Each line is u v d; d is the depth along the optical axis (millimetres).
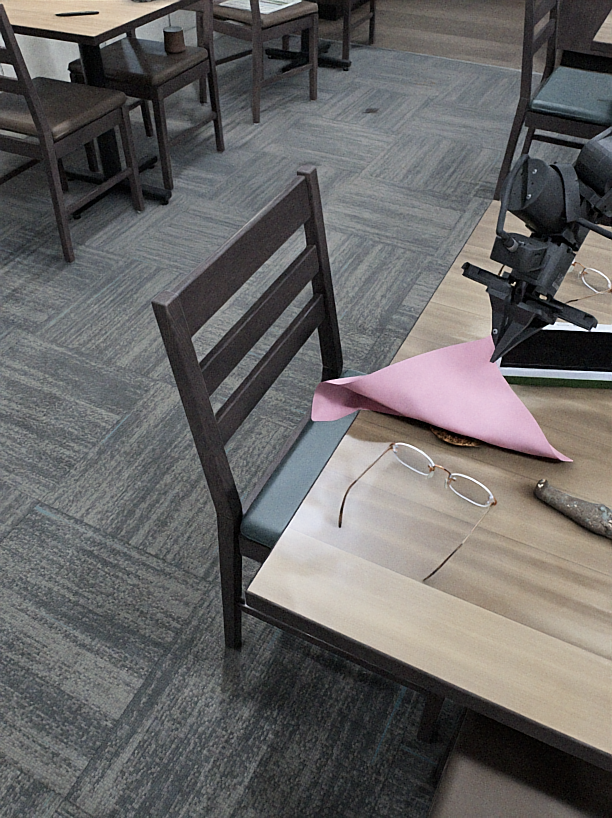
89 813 1190
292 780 1232
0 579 1533
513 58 4121
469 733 842
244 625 1454
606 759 562
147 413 1915
